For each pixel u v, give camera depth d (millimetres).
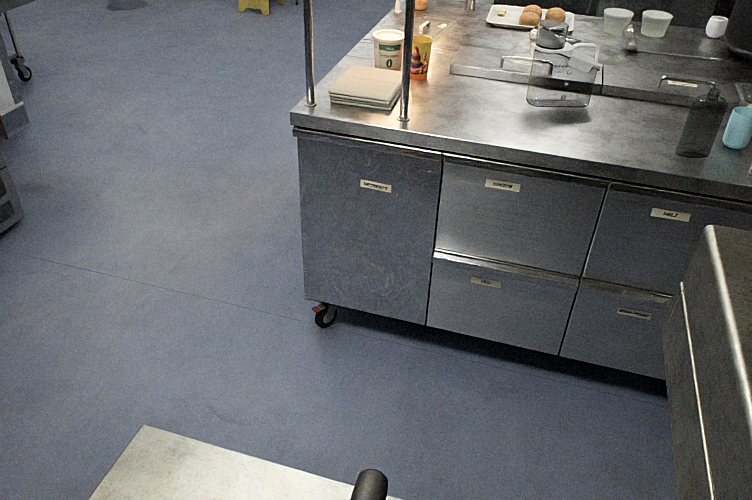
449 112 1898
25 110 3668
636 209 1757
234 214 3025
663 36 2556
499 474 1933
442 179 1882
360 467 1936
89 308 2465
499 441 2030
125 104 3976
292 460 1948
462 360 2309
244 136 3679
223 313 2468
